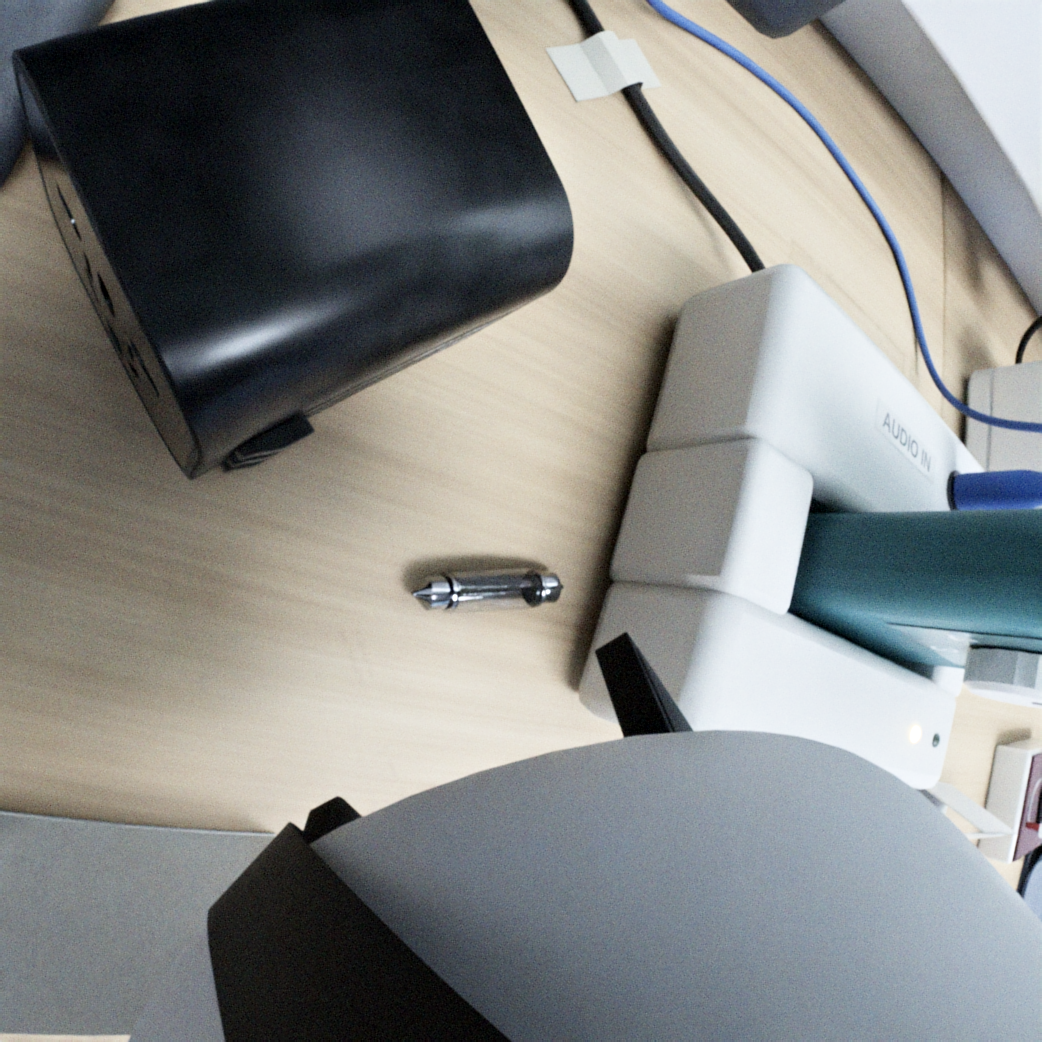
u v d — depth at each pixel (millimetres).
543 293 87
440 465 125
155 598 98
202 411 58
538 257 78
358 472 117
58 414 90
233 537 105
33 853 79
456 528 127
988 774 284
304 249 60
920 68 219
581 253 145
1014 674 103
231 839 100
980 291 285
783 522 118
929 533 104
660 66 163
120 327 70
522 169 73
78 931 71
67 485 91
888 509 141
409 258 66
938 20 163
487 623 130
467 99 70
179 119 53
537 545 137
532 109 139
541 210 75
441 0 68
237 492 105
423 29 67
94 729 91
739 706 111
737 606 112
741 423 122
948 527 102
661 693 61
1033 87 171
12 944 64
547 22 142
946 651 128
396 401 121
